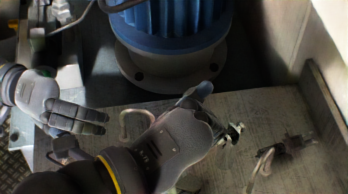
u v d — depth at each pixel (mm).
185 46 804
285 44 833
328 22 313
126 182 389
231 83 923
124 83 921
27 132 844
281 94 740
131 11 796
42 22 852
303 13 735
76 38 904
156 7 756
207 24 805
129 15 801
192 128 423
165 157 413
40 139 682
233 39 1003
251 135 689
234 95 738
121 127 650
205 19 798
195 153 415
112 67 948
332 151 656
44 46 802
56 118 584
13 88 628
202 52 828
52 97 588
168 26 773
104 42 995
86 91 907
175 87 896
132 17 807
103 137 685
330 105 651
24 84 616
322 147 676
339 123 631
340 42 300
